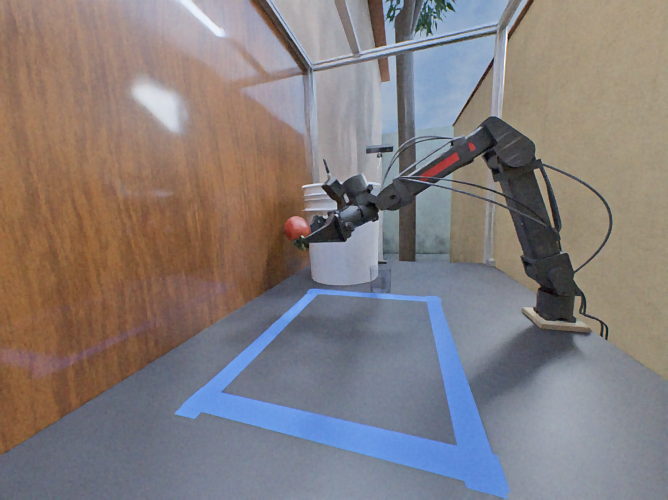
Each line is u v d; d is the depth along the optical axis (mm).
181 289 488
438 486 224
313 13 1322
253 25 717
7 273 274
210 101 559
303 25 1190
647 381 342
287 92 926
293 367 401
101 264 359
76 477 243
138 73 408
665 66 719
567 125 1147
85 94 340
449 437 270
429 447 260
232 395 344
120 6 382
